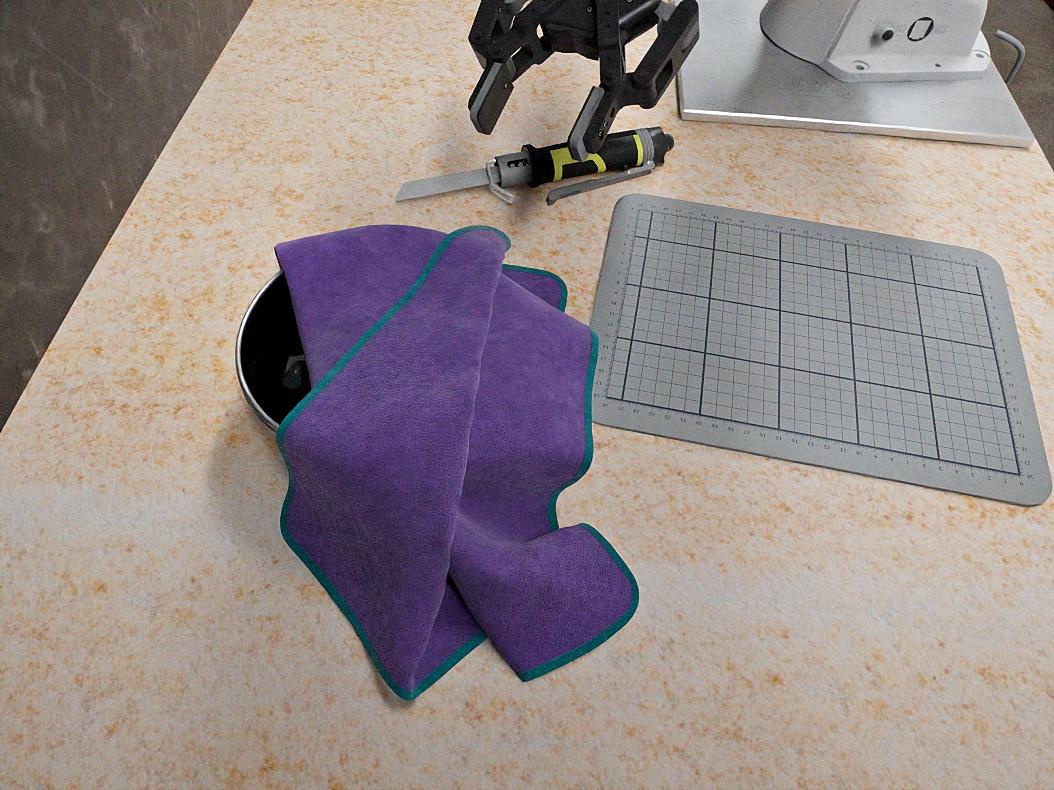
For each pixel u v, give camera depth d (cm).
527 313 39.0
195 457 41.4
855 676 34.9
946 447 42.2
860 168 57.3
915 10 59.5
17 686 33.9
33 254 43.7
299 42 66.7
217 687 34.2
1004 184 56.7
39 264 44.3
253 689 34.2
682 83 61.8
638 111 61.1
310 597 36.8
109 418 42.8
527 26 40.0
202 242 51.4
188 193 54.4
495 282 39.4
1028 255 52.0
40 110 43.1
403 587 33.7
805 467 41.6
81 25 46.1
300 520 38.4
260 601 36.6
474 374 35.7
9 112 40.6
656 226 52.6
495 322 38.9
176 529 38.8
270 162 56.6
